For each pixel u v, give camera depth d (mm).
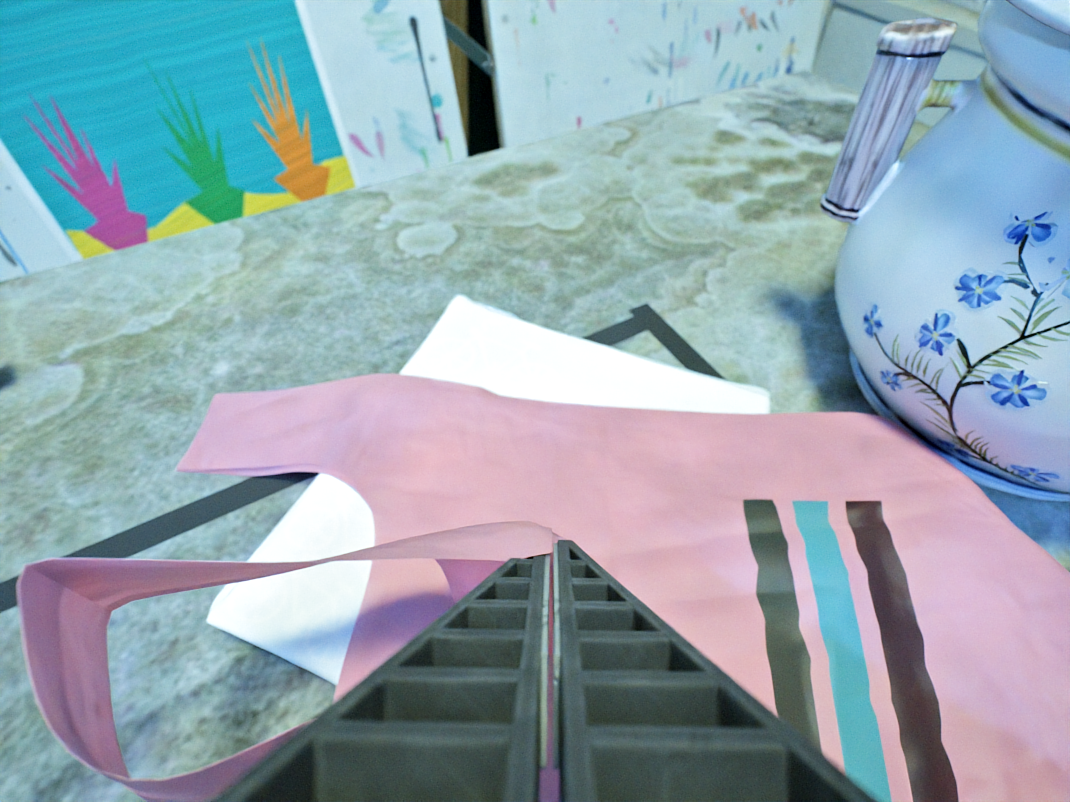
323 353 299
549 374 276
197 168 562
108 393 279
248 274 341
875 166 237
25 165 493
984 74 207
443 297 331
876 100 222
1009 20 176
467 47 785
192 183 565
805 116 497
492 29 718
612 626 101
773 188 417
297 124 590
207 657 201
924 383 218
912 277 214
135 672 198
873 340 235
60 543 228
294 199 624
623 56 816
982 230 193
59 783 177
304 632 190
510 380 275
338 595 200
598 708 75
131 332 307
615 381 276
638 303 330
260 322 314
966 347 200
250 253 354
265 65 550
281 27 543
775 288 342
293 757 59
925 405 224
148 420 269
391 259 353
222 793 53
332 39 570
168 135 536
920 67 209
